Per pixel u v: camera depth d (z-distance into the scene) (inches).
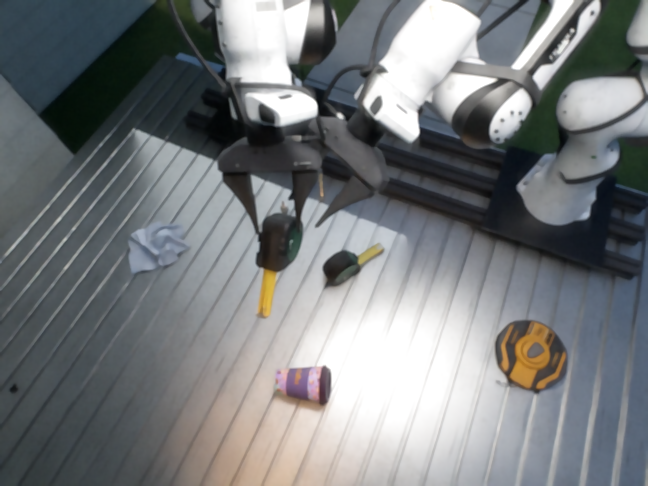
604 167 34.81
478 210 43.52
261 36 20.20
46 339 40.31
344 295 41.41
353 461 34.78
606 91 29.90
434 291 41.31
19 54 93.89
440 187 47.42
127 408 37.67
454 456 34.72
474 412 36.32
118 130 52.18
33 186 56.89
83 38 106.17
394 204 46.03
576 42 21.66
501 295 40.91
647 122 30.24
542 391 36.80
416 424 35.91
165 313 41.13
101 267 43.63
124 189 48.06
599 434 35.13
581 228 41.93
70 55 104.66
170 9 21.76
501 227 42.26
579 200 39.32
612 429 35.27
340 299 41.23
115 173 49.15
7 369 39.12
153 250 42.45
